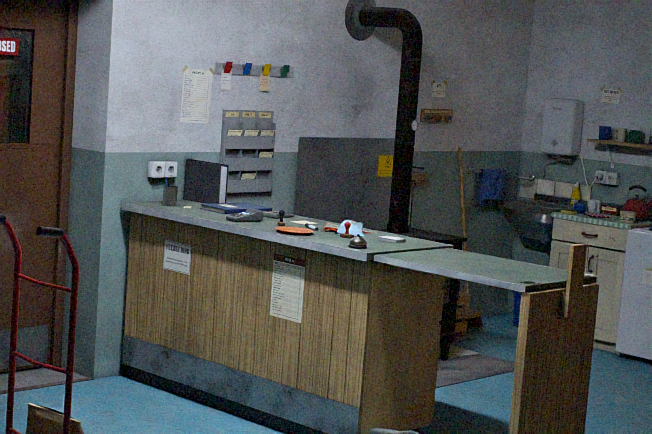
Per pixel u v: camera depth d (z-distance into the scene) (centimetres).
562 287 538.6
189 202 707.3
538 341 526.8
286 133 773.2
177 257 664.6
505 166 939.7
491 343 856.8
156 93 697.7
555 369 539.1
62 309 708.1
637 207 860.6
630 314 831.1
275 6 752.7
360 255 572.4
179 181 717.8
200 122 722.9
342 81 802.5
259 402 627.0
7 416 478.6
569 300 532.8
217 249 643.9
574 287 534.2
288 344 612.3
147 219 680.6
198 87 718.4
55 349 708.3
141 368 688.0
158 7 690.9
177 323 667.0
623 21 889.7
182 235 661.6
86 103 687.9
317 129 792.1
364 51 813.4
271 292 618.5
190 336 660.6
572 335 545.1
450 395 713.8
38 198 690.7
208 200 706.0
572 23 917.4
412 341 604.2
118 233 691.9
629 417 694.9
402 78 777.9
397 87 841.0
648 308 822.2
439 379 746.6
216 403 653.0
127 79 682.4
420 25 849.3
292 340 610.4
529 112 945.0
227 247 639.0
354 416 584.8
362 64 813.7
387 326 589.4
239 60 738.0
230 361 640.5
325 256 593.7
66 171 697.7
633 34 884.9
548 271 561.3
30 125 680.6
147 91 693.1
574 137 907.2
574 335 546.3
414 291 600.3
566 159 912.1
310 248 593.2
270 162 762.0
